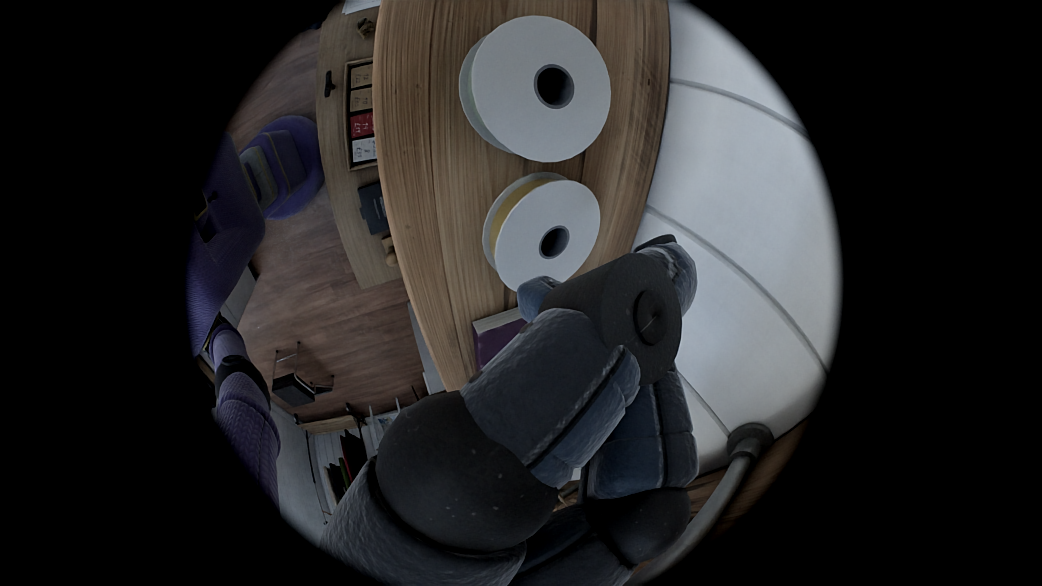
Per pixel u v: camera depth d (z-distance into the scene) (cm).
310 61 38.9
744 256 12.1
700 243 16.1
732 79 6.1
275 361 110.5
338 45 15.5
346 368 172.3
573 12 6.1
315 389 126.6
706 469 15.1
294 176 57.7
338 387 179.7
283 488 65.5
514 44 5.9
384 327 170.4
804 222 5.7
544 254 14.6
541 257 14.3
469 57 6.8
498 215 12.8
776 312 9.5
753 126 7.1
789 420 6.0
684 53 8.3
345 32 14.0
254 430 5.7
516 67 6.7
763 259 10.3
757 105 5.6
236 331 19.0
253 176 34.6
